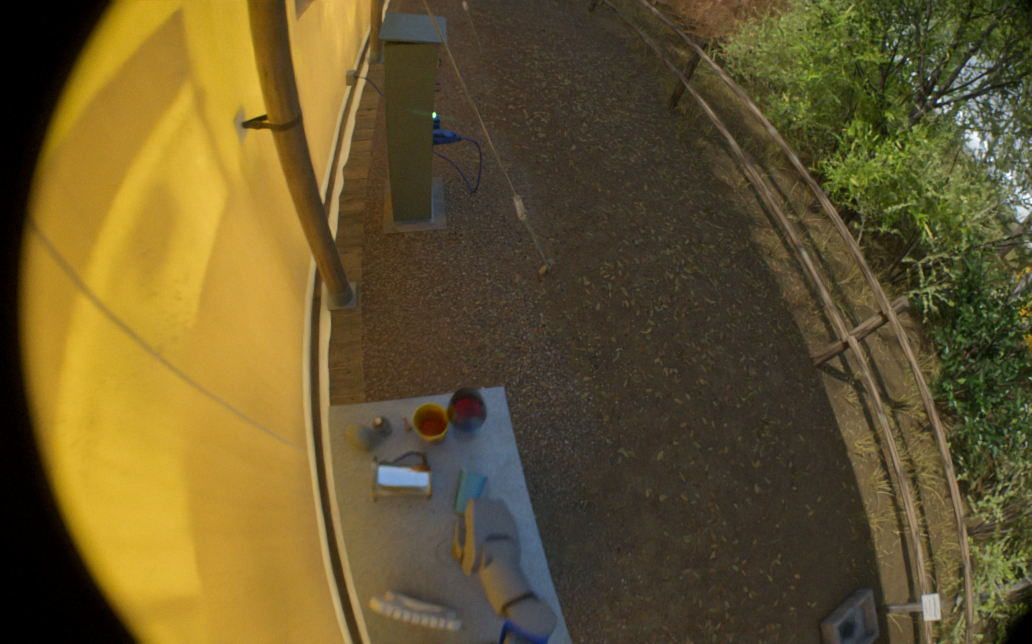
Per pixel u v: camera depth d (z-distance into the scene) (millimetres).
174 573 333
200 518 496
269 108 834
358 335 1740
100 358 304
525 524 863
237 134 846
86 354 268
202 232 700
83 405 242
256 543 700
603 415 1860
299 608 775
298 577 867
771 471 1915
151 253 478
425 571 742
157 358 481
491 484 894
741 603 1492
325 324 1712
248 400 898
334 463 808
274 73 747
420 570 740
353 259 1928
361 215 2077
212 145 706
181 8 376
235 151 850
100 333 311
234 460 729
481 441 942
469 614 712
